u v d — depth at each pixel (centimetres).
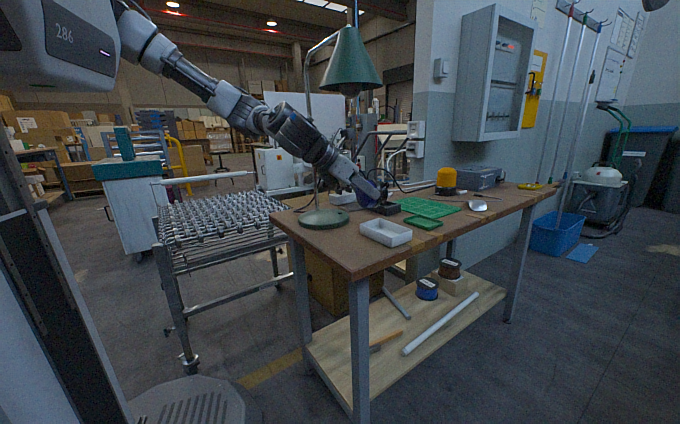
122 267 217.5
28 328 46.3
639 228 260.2
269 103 418.5
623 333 133.7
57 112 793.9
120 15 55.7
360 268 57.3
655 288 168.1
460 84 137.8
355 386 78.1
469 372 115.5
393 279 187.6
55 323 51.8
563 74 214.8
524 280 181.2
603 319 143.5
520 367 117.1
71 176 448.2
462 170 121.7
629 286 170.9
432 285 135.9
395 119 517.0
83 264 224.9
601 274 185.2
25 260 47.3
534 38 143.4
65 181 438.1
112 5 50.9
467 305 130.8
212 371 120.2
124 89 1224.7
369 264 58.8
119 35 56.1
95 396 59.6
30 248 48.6
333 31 1432.0
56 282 53.2
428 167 143.3
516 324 142.0
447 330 115.4
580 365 117.1
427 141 137.7
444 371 116.4
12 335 43.8
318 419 98.9
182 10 1061.6
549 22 181.3
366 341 72.7
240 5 1132.3
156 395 83.3
